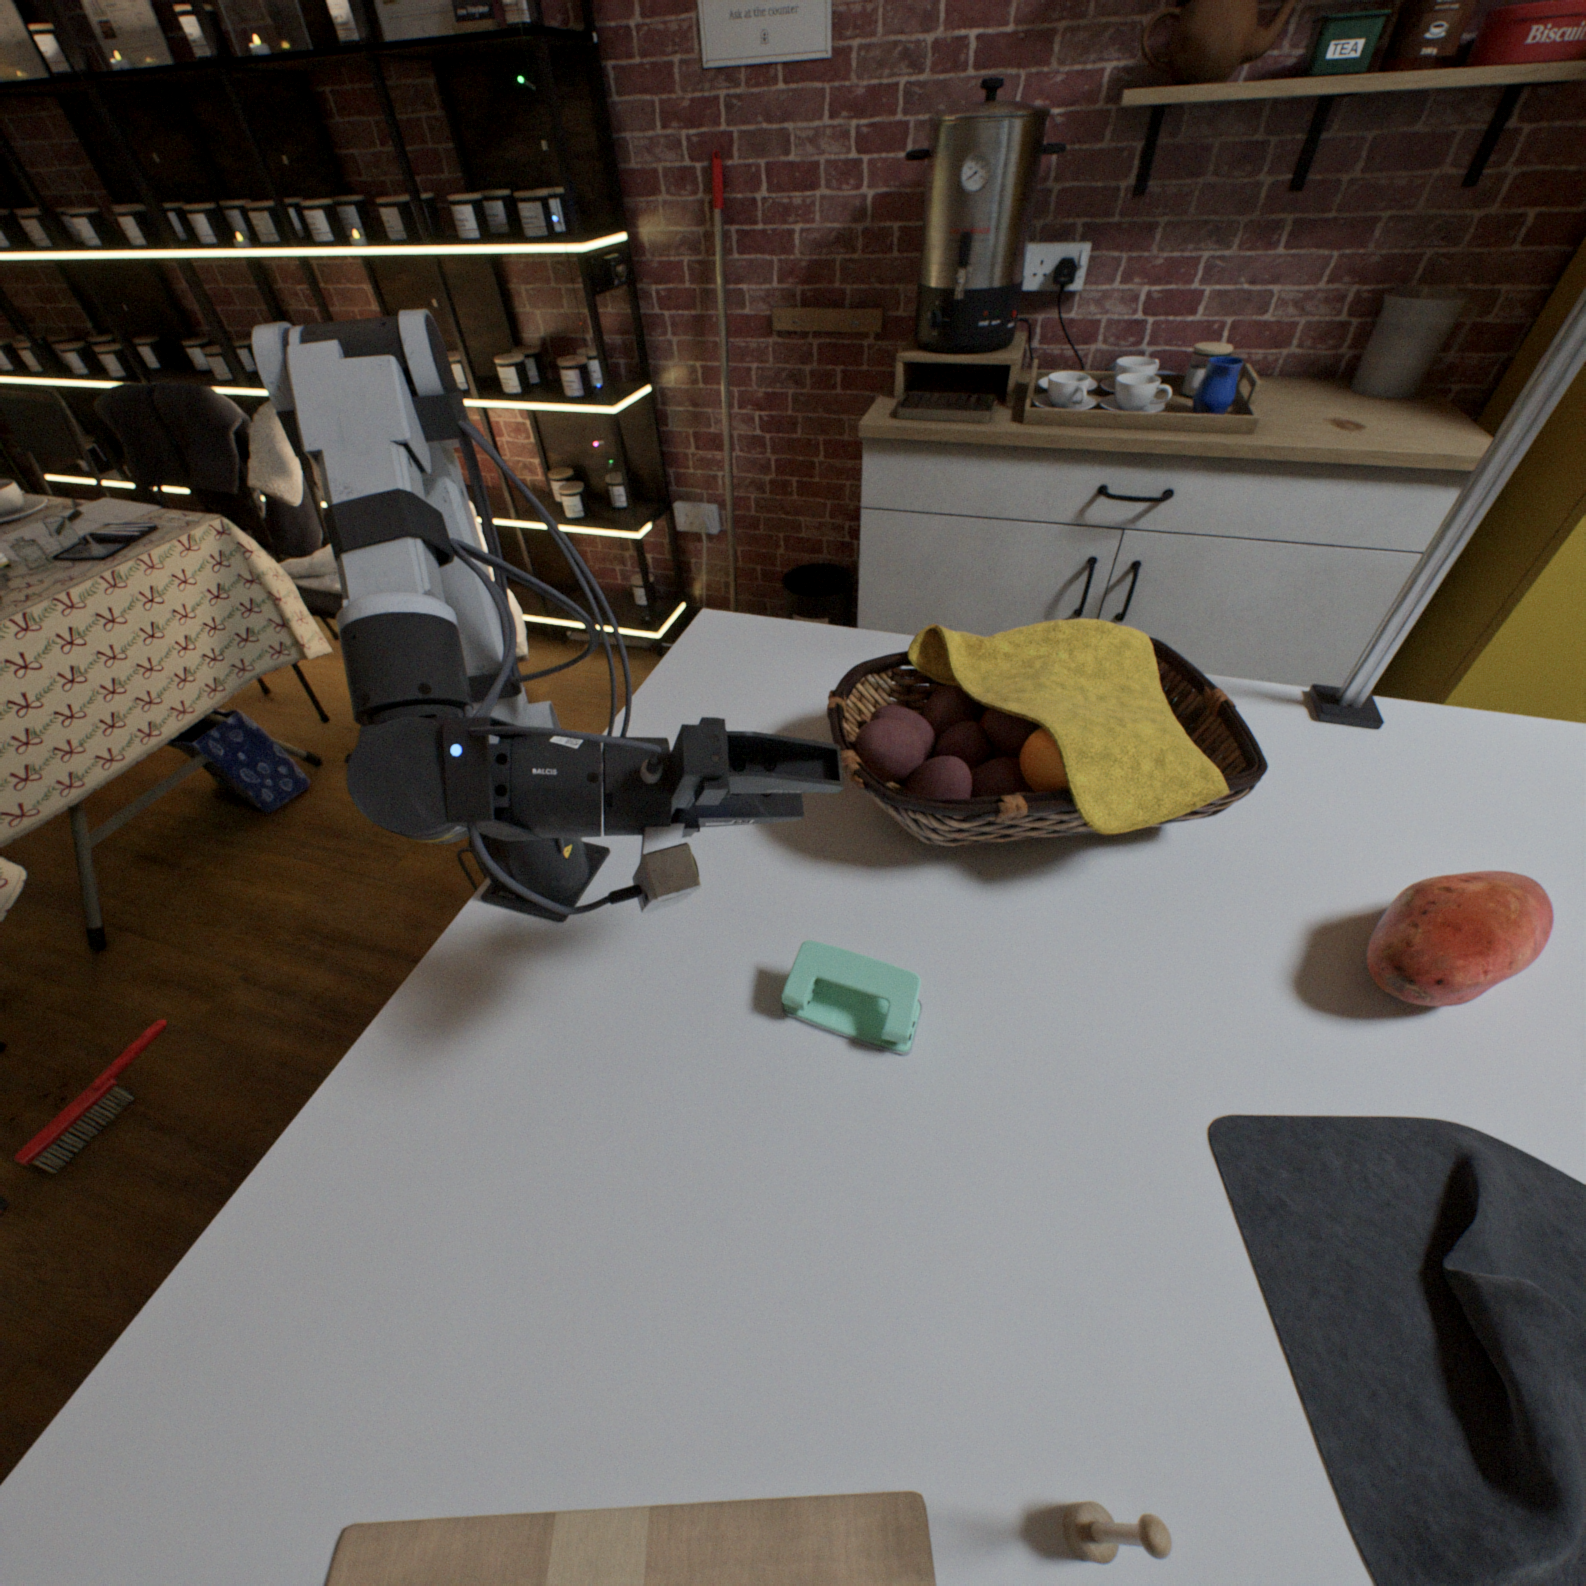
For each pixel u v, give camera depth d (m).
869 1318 0.407
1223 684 0.833
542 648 2.519
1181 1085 0.496
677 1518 0.349
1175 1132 0.474
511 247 1.700
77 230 2.077
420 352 0.390
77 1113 1.296
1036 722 0.587
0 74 1.862
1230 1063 0.506
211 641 1.619
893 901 0.623
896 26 1.441
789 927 0.608
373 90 1.795
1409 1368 0.380
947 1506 0.351
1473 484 0.616
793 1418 0.377
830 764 0.400
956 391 1.652
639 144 1.703
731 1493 0.358
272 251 1.887
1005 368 1.720
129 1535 0.356
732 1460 0.367
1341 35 1.185
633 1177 0.468
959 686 0.693
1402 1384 0.375
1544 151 1.298
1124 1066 0.508
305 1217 0.459
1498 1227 0.415
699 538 2.379
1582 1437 0.343
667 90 1.619
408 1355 0.404
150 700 1.513
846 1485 0.358
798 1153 0.474
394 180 1.921
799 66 1.525
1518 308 1.442
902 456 1.546
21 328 2.330
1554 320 1.376
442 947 0.609
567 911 0.388
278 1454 0.376
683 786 0.359
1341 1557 0.333
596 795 0.370
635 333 1.965
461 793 0.337
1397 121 1.327
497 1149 0.485
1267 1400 0.374
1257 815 0.679
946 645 0.700
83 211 2.046
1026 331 1.719
